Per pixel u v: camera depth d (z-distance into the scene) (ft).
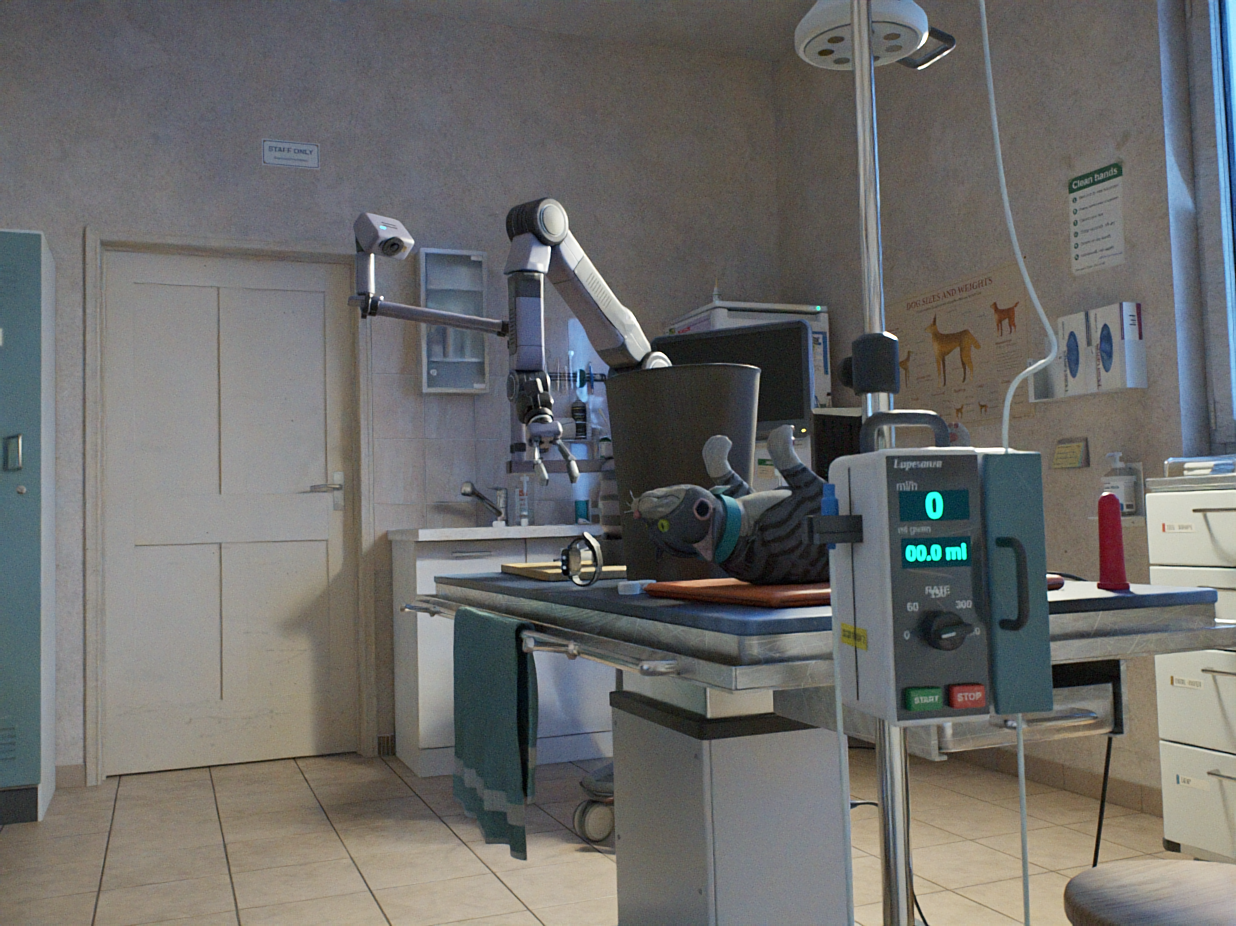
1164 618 4.024
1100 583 4.258
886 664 2.697
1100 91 10.939
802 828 5.199
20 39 13.098
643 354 6.833
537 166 15.343
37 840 10.593
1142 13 10.466
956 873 8.848
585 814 9.980
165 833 10.708
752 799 5.115
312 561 14.313
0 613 11.234
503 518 14.410
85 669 12.926
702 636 3.673
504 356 14.973
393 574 14.152
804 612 3.608
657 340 11.812
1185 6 10.399
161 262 13.839
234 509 13.967
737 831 5.078
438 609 6.286
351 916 8.258
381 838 10.321
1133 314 10.442
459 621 5.723
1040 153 11.691
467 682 5.499
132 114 13.492
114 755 13.299
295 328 14.420
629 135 15.879
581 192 15.556
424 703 12.828
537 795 11.792
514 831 4.870
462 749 5.623
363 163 14.473
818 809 5.236
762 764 5.145
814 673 3.379
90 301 13.156
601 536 6.842
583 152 15.605
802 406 11.028
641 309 15.775
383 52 14.662
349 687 14.336
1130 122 10.602
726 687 3.310
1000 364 12.258
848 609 2.895
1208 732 7.796
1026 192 11.884
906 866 3.078
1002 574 2.740
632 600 4.390
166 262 13.860
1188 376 10.151
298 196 14.146
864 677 2.812
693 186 16.199
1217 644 3.981
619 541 6.630
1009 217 3.226
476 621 5.413
